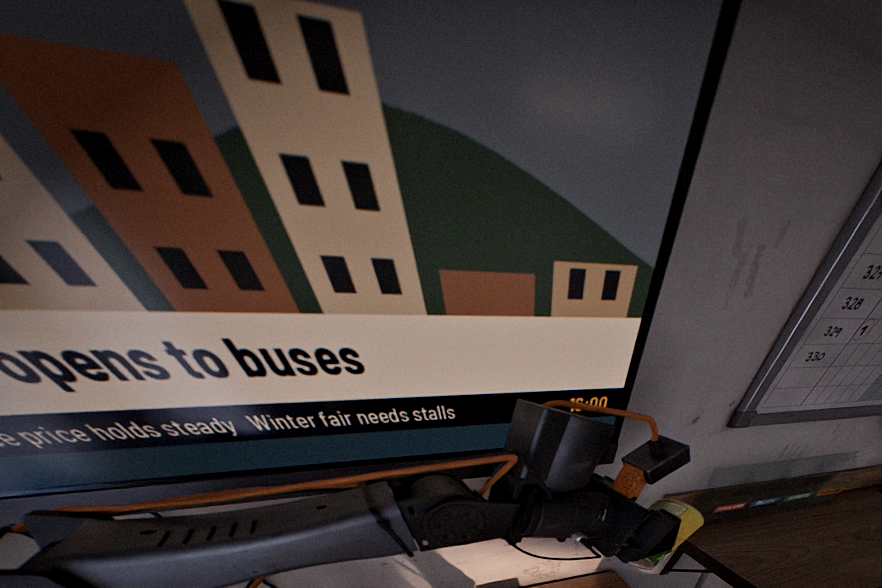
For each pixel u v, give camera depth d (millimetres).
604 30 133
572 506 252
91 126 121
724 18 139
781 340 383
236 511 188
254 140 132
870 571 497
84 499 227
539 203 169
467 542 226
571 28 131
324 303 179
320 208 151
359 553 200
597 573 791
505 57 132
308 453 246
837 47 217
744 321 359
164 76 117
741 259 307
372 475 179
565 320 219
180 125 125
